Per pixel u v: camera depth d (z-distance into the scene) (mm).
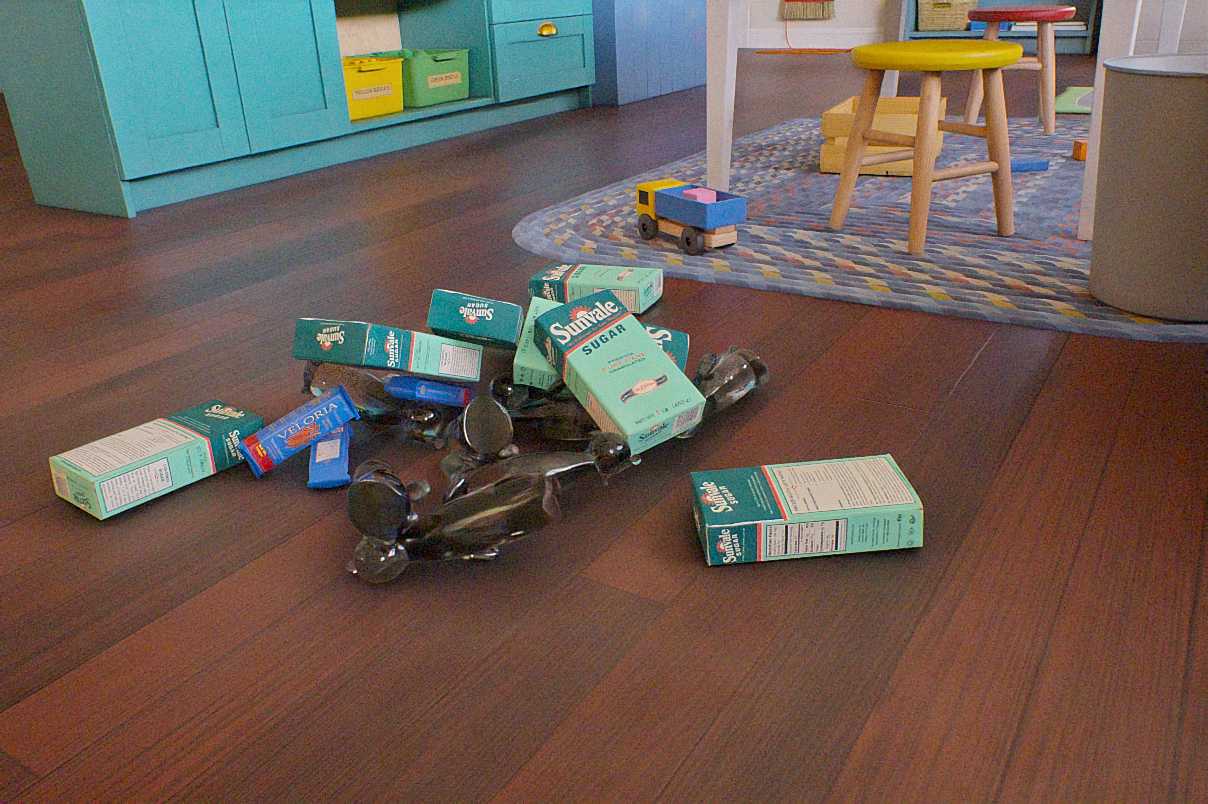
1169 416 982
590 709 625
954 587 731
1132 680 630
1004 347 1173
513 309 963
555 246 1671
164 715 636
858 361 1150
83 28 1890
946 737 590
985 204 1833
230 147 2195
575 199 2012
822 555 777
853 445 951
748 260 1547
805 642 678
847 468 815
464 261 1625
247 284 1552
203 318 1400
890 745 586
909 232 1527
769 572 758
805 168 2224
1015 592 722
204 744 610
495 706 632
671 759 583
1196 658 647
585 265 1427
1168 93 1117
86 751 608
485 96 2971
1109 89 1203
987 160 2223
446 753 595
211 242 1818
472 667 668
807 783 562
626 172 2286
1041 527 802
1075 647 662
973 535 795
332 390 957
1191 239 1163
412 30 3028
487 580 764
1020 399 1034
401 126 2719
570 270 1405
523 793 563
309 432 941
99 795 575
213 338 1318
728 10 1749
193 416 981
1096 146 1515
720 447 959
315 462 914
